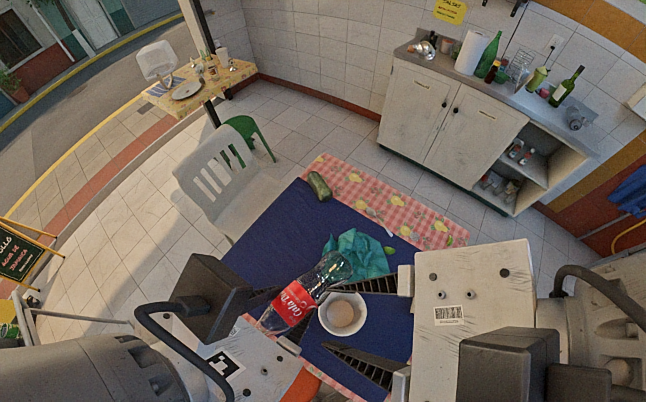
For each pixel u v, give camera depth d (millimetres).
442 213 1639
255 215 1127
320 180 780
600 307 60
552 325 79
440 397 116
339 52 1740
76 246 1437
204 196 952
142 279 1343
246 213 1137
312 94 2357
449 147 1446
